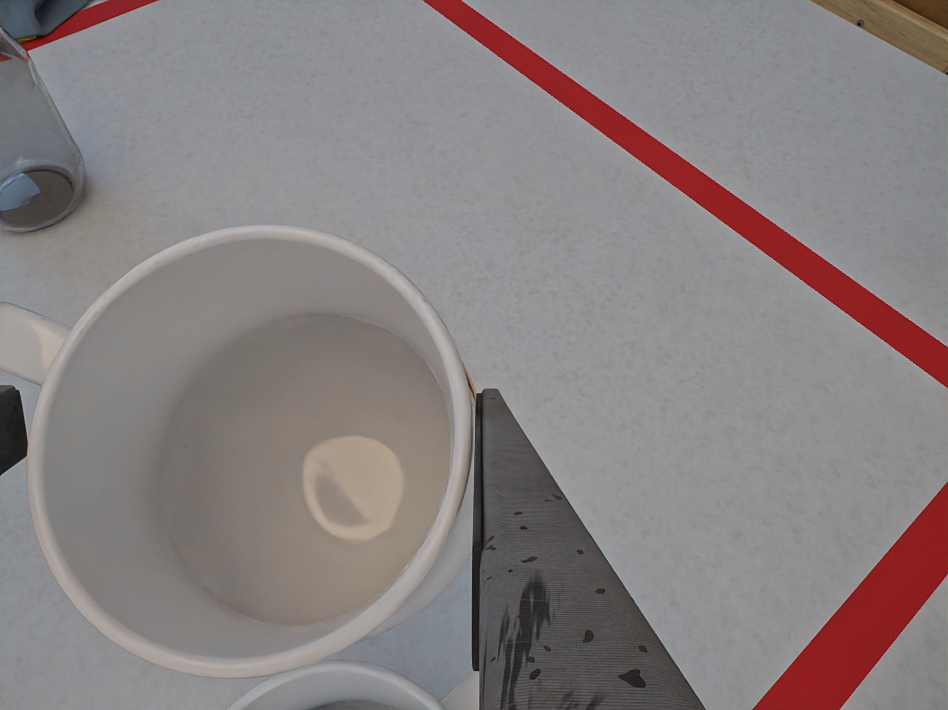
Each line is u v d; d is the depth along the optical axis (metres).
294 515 0.237
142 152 0.492
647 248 0.449
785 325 0.418
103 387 0.159
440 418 0.230
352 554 0.232
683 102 0.521
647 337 0.414
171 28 0.565
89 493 0.153
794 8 0.583
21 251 0.445
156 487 0.185
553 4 0.584
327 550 0.233
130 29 0.564
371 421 0.243
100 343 0.153
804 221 0.461
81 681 0.317
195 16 0.574
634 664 0.069
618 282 0.435
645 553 0.348
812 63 0.546
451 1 0.586
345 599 0.217
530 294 0.429
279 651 0.131
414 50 0.552
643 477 0.368
